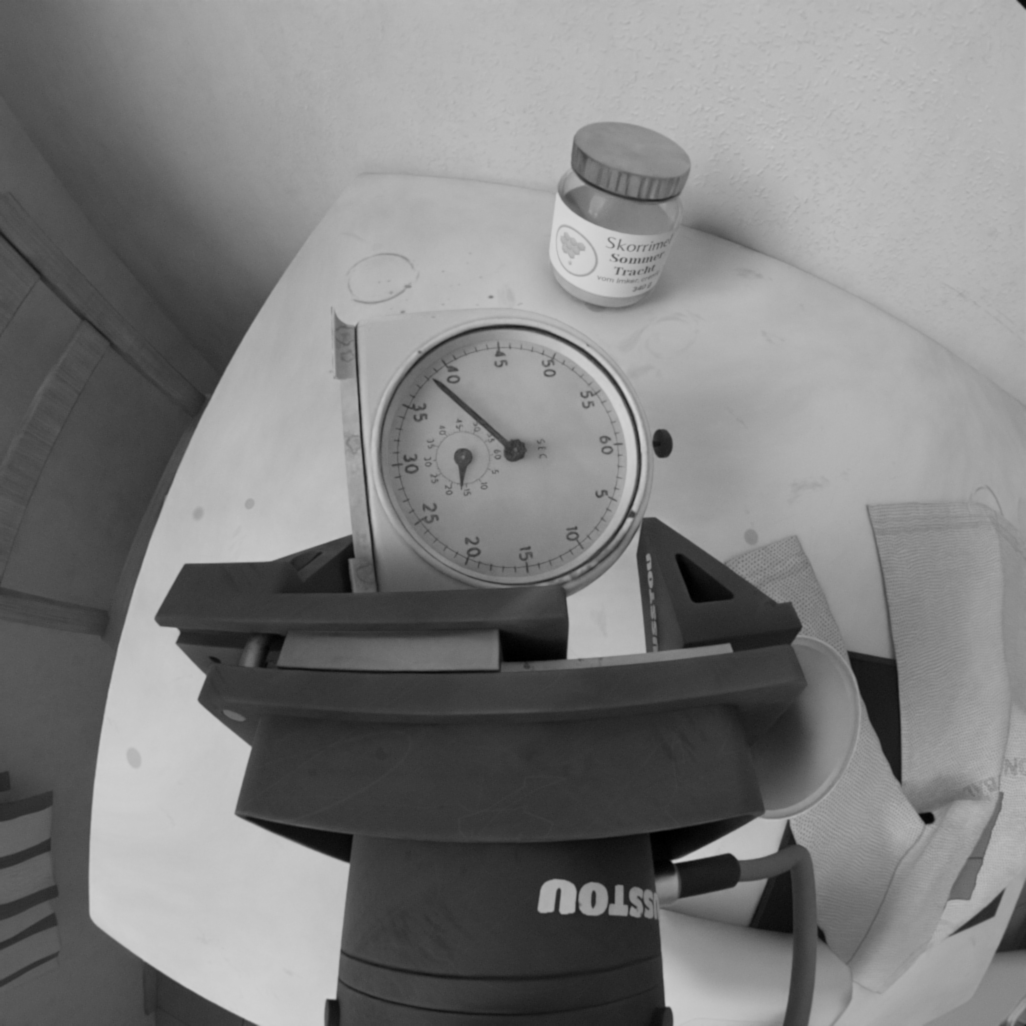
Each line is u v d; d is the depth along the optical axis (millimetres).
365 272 274
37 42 111
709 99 194
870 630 208
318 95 242
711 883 70
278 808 55
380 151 295
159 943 148
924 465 240
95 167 291
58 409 346
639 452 135
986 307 218
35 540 443
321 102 249
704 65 172
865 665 201
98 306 347
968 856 144
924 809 158
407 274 273
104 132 247
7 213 192
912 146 151
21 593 346
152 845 170
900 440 244
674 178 172
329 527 224
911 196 184
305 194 349
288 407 244
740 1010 104
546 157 277
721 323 265
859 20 96
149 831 172
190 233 410
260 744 63
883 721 190
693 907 168
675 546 119
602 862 53
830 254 267
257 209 371
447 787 58
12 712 395
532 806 55
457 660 73
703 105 200
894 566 216
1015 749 150
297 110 256
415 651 74
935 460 241
